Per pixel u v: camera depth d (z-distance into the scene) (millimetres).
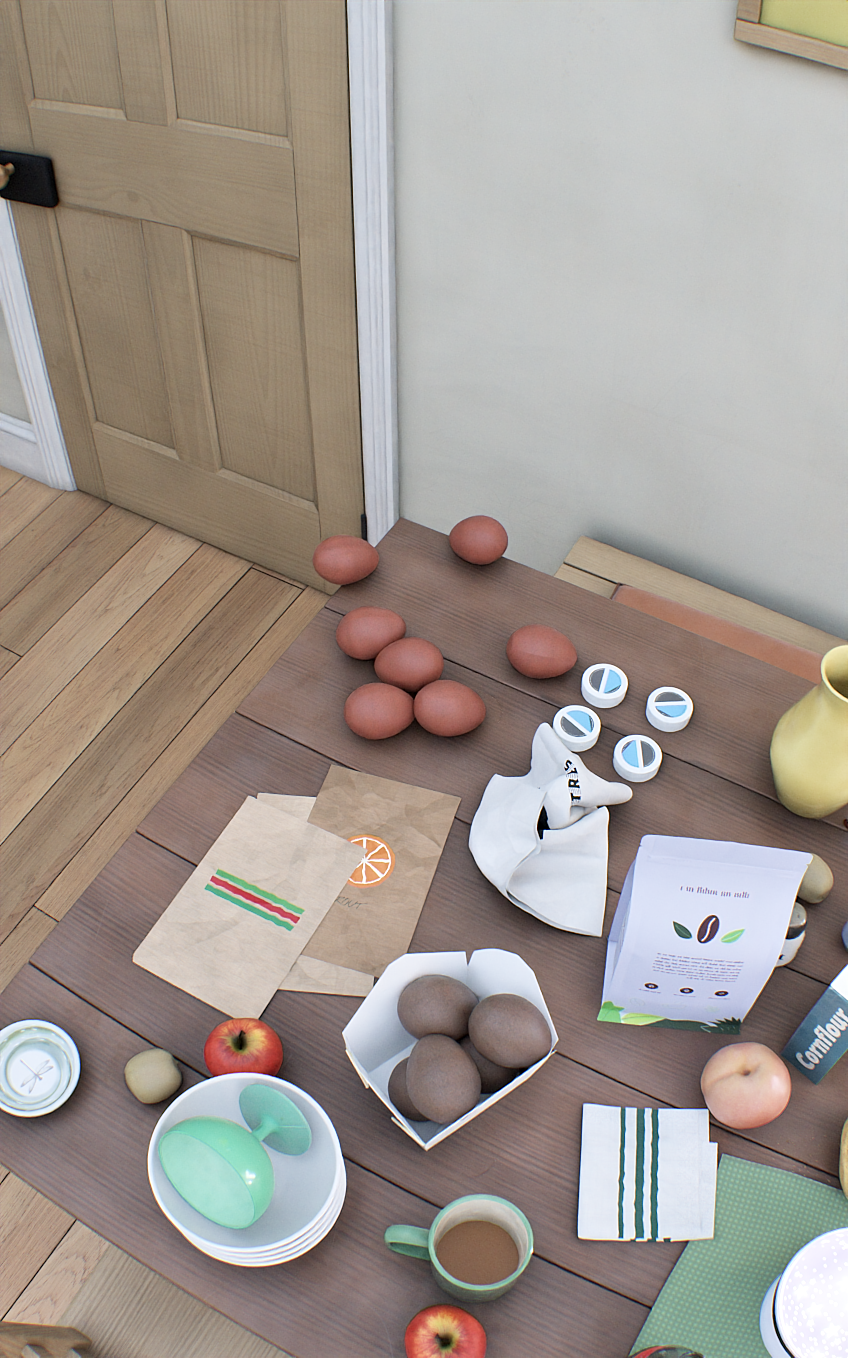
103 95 1760
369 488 2091
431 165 1554
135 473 2460
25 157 1916
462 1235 863
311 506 2233
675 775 1195
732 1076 902
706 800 1173
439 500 2033
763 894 875
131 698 2225
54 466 2583
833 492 1586
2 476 2677
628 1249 867
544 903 1074
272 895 1097
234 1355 1049
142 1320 1070
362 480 2102
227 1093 862
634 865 947
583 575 1813
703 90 1270
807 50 1143
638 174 1403
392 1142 937
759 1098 884
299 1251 813
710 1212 880
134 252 1997
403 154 1563
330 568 1336
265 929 1072
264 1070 935
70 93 1791
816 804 1106
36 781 2089
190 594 2409
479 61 1394
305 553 2341
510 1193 905
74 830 2020
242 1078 857
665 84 1290
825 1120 937
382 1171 919
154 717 2193
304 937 1065
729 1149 925
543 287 1609
